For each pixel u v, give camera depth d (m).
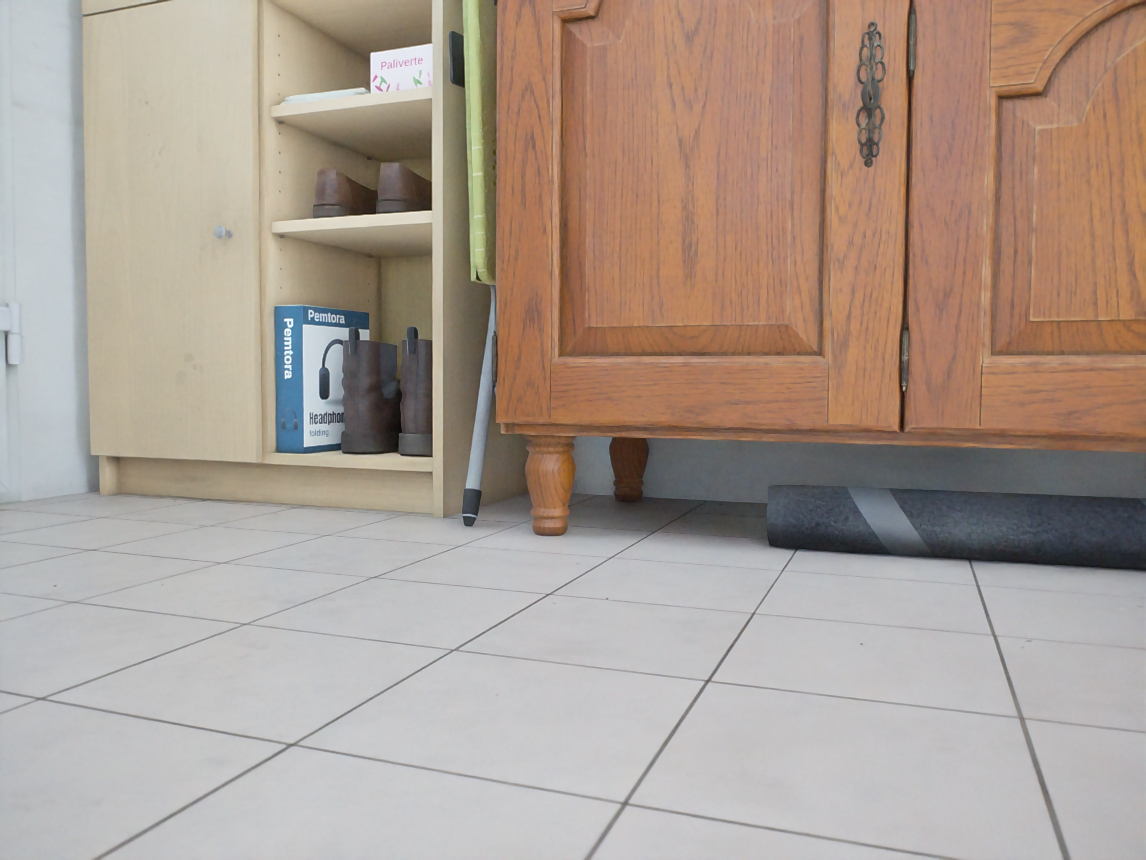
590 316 1.162
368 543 1.187
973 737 0.550
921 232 1.018
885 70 1.021
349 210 1.501
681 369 1.122
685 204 1.112
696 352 1.128
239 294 1.496
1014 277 0.995
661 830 0.436
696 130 1.103
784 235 1.073
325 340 1.548
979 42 0.987
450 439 1.423
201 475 1.606
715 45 1.089
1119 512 1.030
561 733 0.555
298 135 1.567
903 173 1.023
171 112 1.526
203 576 0.984
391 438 1.545
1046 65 0.968
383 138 1.628
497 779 0.491
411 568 1.033
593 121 1.147
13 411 1.535
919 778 0.493
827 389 1.063
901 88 1.018
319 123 1.533
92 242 1.602
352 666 0.681
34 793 0.467
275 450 1.533
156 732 0.550
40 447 1.590
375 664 0.686
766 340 1.094
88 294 1.611
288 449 1.518
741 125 1.083
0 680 0.641
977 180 0.995
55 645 0.726
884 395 1.041
